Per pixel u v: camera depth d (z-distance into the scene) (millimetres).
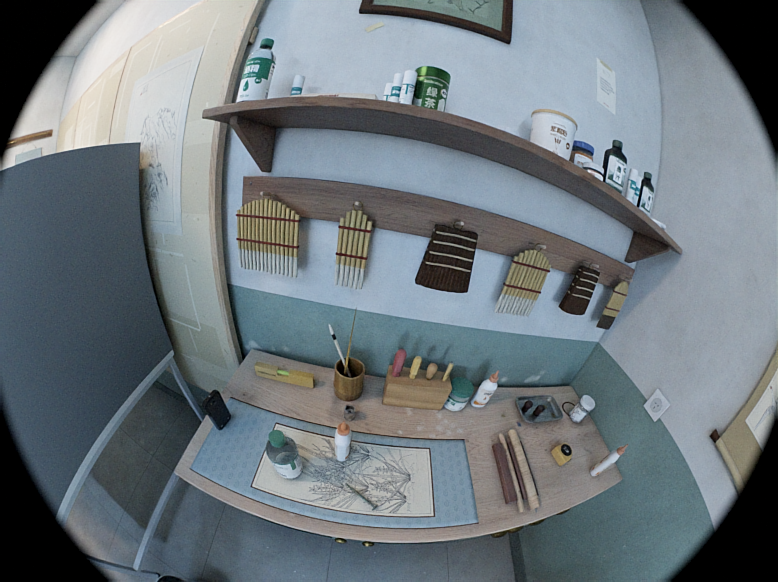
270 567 414
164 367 629
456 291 556
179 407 1035
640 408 407
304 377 646
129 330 443
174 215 498
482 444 559
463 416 656
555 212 527
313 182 507
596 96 348
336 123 404
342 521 324
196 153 426
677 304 353
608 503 319
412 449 533
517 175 496
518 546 563
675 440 205
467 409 684
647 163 399
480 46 347
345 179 524
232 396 548
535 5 231
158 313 594
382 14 314
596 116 380
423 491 420
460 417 652
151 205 478
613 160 317
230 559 363
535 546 478
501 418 653
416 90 344
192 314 656
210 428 429
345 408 587
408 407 666
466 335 704
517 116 428
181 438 856
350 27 336
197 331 689
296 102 283
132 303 459
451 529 323
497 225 535
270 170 506
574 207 514
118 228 360
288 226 508
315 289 654
